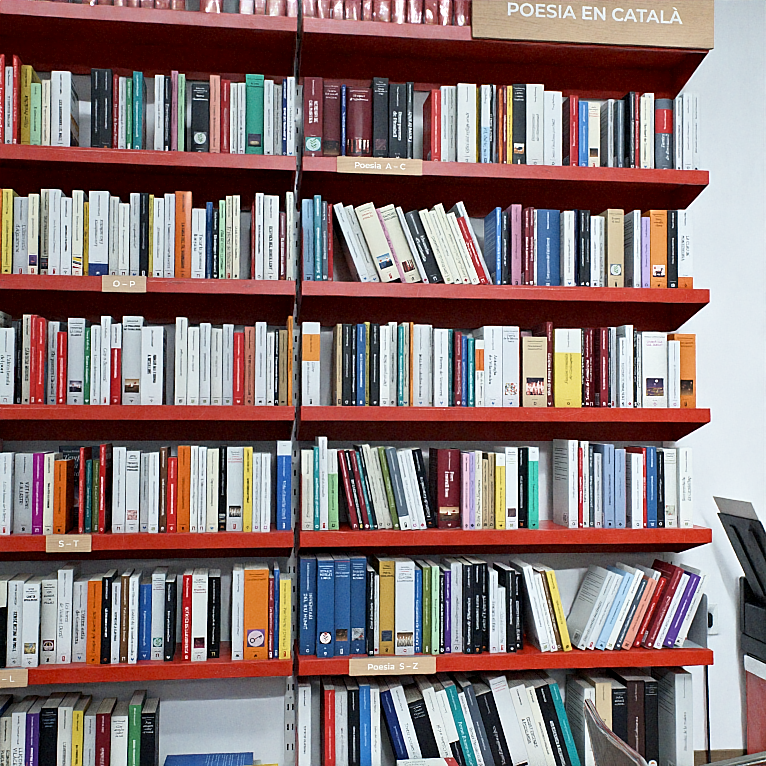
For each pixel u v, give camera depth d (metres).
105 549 2.392
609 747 1.951
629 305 2.825
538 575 2.547
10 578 2.420
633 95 2.625
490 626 2.532
